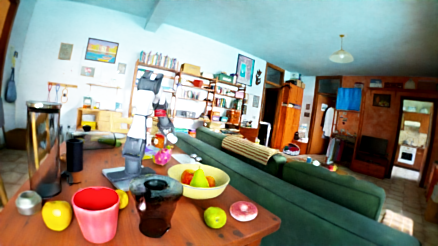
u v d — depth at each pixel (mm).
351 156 4393
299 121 6006
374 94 3966
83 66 2695
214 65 4241
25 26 1870
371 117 4027
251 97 5019
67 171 527
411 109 4748
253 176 791
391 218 703
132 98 3016
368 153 4007
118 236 328
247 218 491
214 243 377
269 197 660
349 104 4290
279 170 898
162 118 1037
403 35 1884
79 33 2548
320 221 476
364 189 523
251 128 4758
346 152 4171
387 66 3159
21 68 2029
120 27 2958
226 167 932
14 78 1898
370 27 2079
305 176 743
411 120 4708
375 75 3949
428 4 1105
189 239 378
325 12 2135
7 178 1161
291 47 3756
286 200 605
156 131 1442
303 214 529
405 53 2329
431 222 1325
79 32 2544
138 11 2909
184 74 3742
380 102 3822
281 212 599
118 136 1251
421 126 4372
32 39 2061
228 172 899
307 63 4582
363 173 3772
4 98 1683
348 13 1969
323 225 462
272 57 4726
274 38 3479
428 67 2376
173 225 422
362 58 3241
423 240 1055
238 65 4608
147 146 1088
